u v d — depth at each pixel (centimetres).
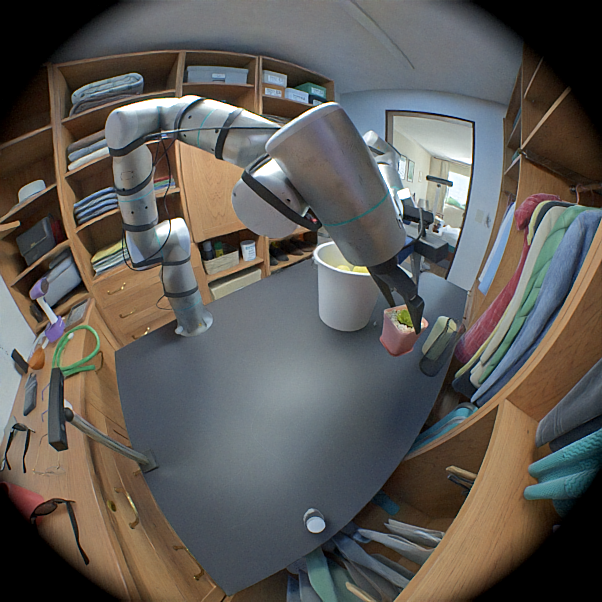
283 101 88.3
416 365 58.0
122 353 60.0
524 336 24.7
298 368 60.0
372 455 36.9
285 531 22.0
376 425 43.5
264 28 30.9
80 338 46.2
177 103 19.2
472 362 67.1
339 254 78.4
